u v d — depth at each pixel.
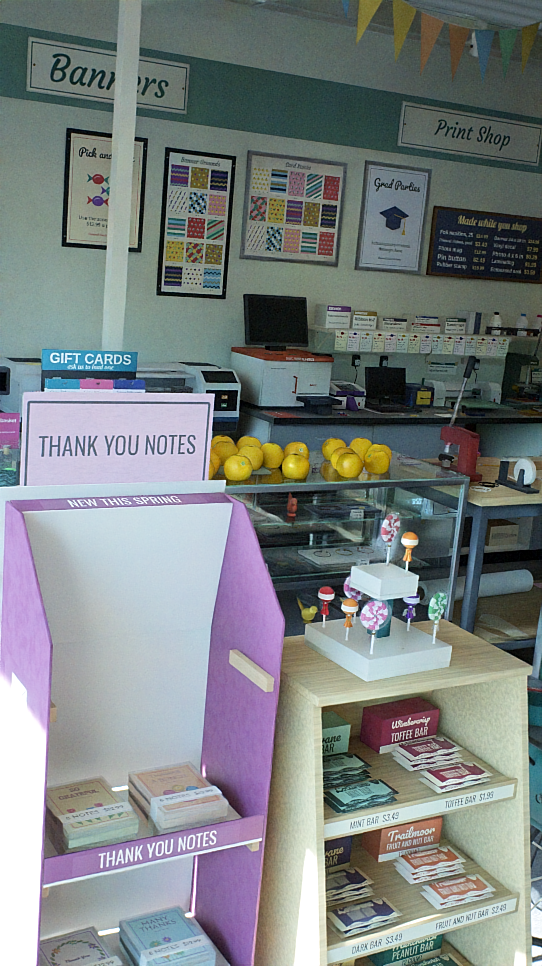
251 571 1.924
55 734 1.975
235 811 2.002
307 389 5.769
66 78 5.222
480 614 4.546
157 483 1.958
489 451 6.841
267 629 1.881
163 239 5.642
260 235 5.909
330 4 5.402
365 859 2.252
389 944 2.013
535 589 4.969
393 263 6.363
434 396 6.358
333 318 6.037
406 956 2.272
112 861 1.779
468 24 5.584
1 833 1.908
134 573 1.936
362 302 6.332
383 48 6.019
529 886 2.154
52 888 2.046
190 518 1.943
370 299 6.353
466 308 6.705
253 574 1.918
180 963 1.950
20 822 1.803
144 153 5.489
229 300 5.918
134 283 5.635
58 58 5.183
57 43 5.165
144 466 1.943
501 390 6.825
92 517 1.849
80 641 1.956
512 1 4.936
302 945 1.965
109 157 5.413
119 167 3.690
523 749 2.143
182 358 5.863
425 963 2.231
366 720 2.266
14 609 1.794
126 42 3.606
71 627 1.922
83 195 5.394
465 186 6.494
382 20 5.666
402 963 2.271
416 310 6.528
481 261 6.659
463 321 6.478
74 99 5.275
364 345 6.102
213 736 2.079
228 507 1.971
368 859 2.253
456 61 4.305
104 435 1.892
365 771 2.114
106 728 2.023
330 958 1.949
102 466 1.904
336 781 2.080
